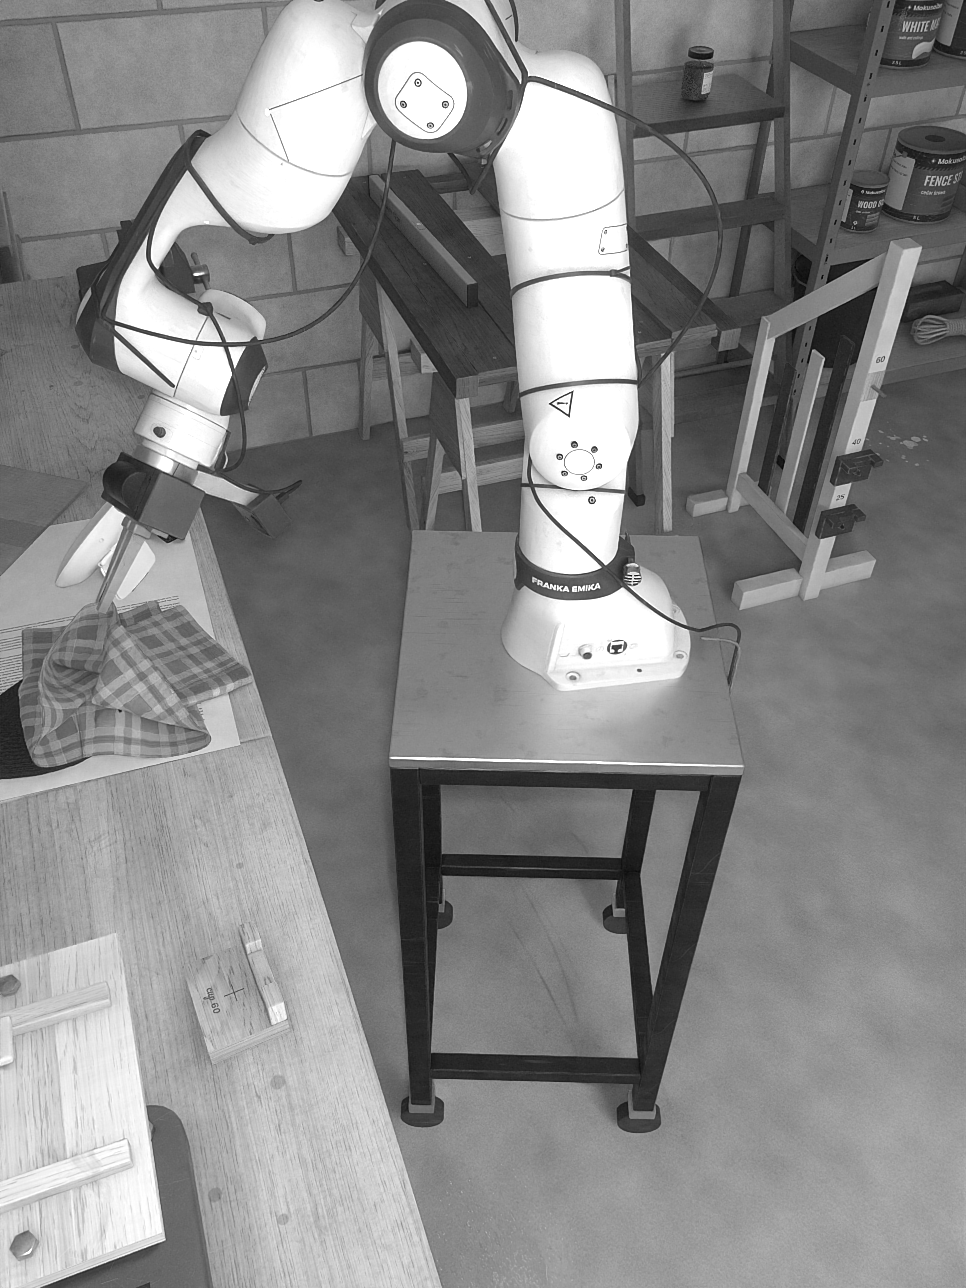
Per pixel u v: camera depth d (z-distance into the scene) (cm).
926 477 319.6
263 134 93.6
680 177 317.1
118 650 121.8
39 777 119.9
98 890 109.8
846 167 286.3
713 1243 171.7
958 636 271.3
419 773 122.2
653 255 246.3
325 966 104.1
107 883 110.4
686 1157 180.9
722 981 203.5
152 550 148.1
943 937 210.9
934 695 256.8
